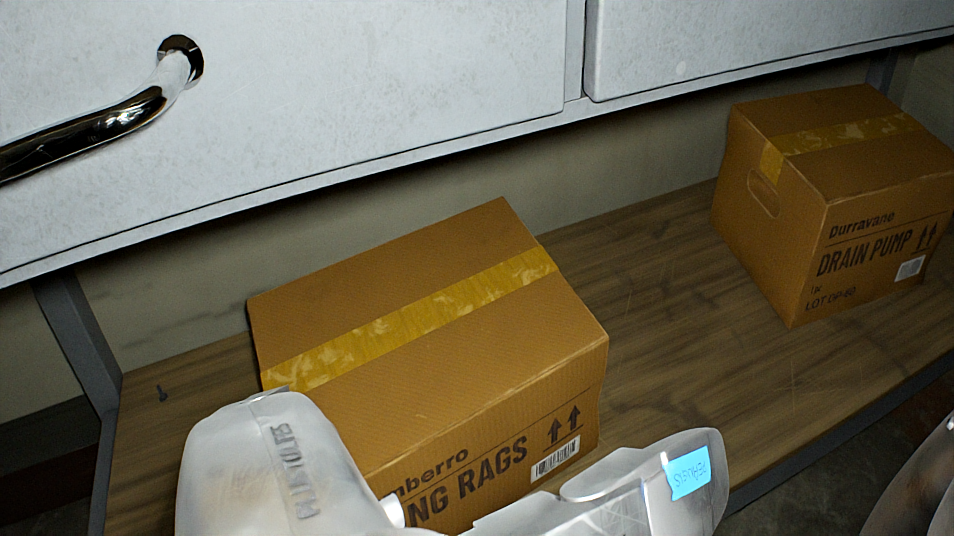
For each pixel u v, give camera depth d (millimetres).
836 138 899
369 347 632
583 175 1109
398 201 958
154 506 681
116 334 840
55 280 672
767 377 843
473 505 650
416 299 684
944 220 911
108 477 721
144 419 767
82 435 890
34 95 207
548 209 1111
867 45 442
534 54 304
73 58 209
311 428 114
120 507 676
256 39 240
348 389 593
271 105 257
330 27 252
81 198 235
